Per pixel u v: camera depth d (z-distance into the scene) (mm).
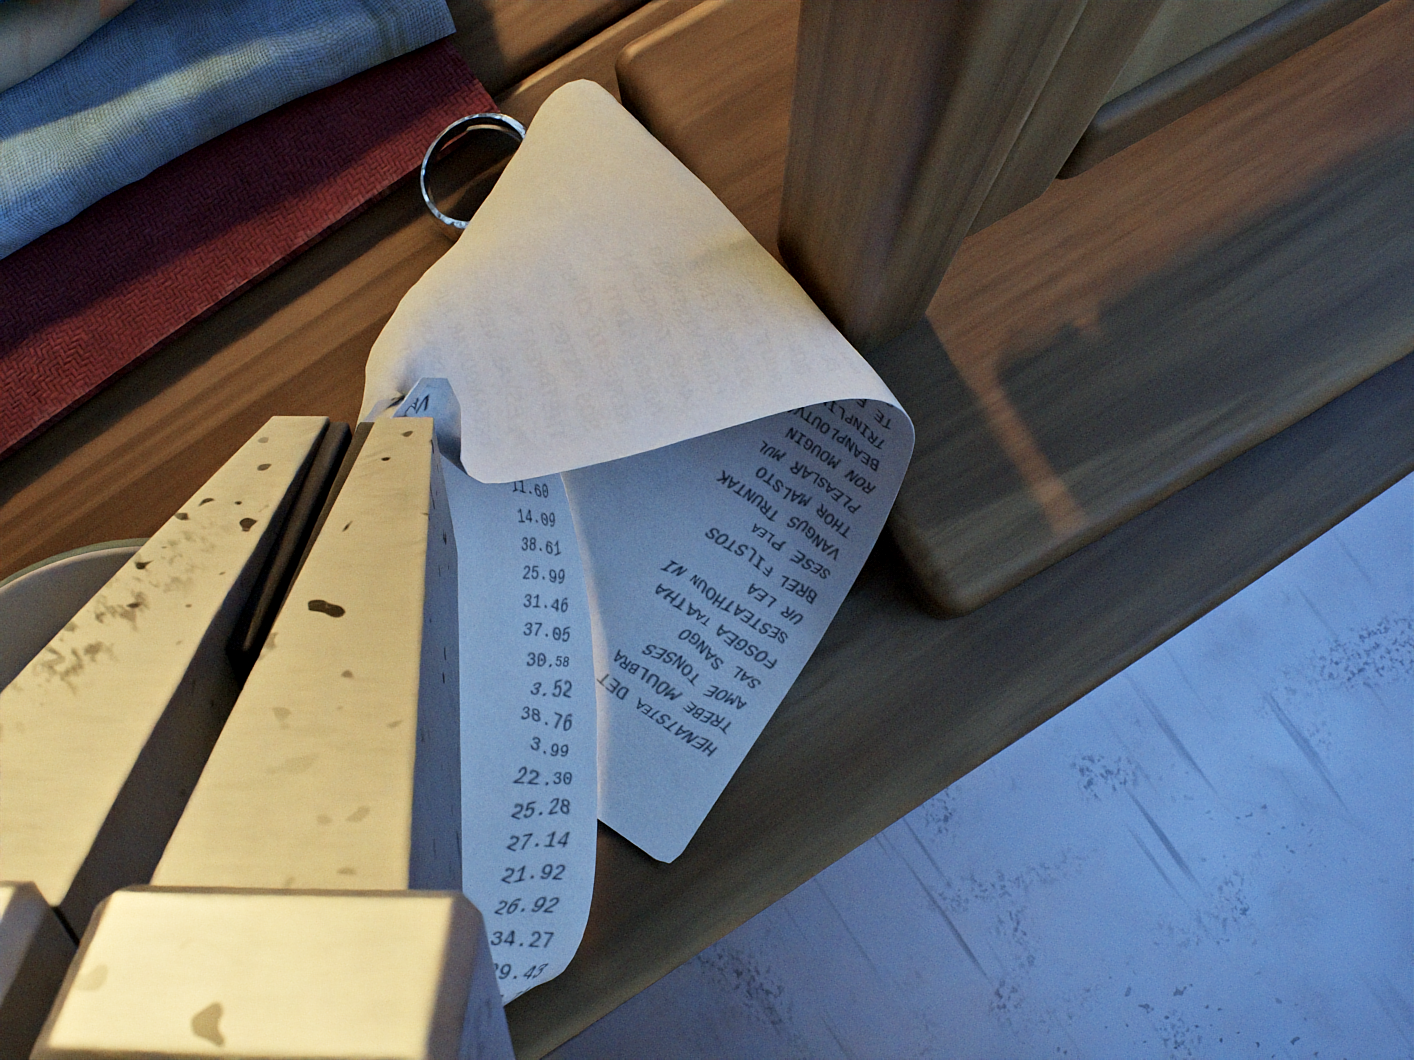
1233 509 180
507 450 129
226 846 72
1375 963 299
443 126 187
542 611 167
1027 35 86
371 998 59
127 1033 57
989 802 307
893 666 178
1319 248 168
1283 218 169
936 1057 299
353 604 91
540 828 154
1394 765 306
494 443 128
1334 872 303
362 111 187
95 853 72
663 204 151
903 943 303
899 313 152
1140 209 170
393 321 131
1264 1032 298
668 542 179
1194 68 141
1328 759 307
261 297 187
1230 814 305
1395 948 300
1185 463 165
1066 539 164
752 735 175
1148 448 165
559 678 166
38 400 182
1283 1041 297
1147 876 304
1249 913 302
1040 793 307
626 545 179
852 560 170
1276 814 305
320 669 85
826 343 147
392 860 71
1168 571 179
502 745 157
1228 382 166
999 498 165
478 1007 63
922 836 306
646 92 174
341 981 60
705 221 152
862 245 128
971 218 127
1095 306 168
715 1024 301
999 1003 300
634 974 173
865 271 133
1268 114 171
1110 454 165
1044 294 168
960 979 301
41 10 178
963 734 176
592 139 160
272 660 86
